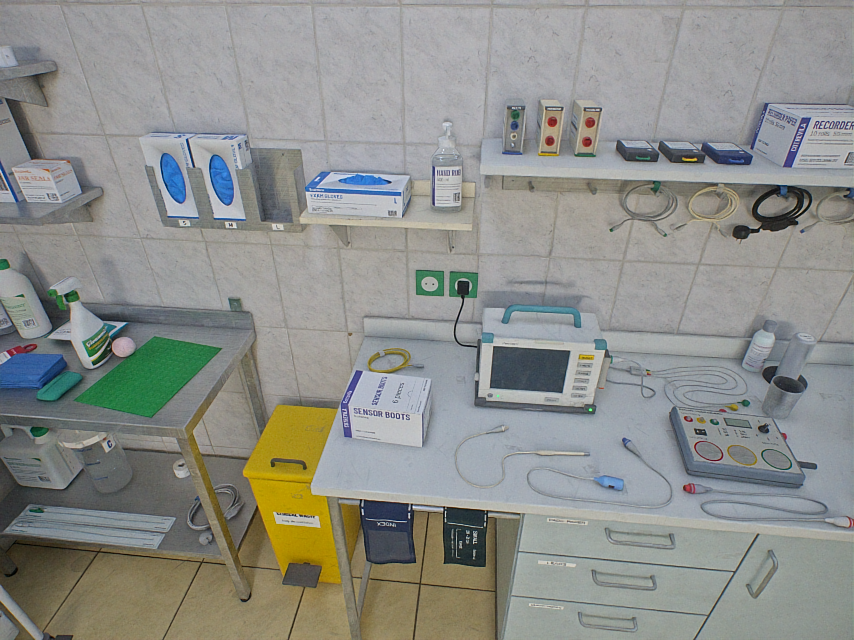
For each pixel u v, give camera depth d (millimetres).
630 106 1178
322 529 1647
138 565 1899
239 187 1306
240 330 1630
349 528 1832
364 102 1232
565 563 1213
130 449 2066
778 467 1109
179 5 1157
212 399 1401
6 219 1237
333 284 1529
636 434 1253
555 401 1306
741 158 1051
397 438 1214
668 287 1424
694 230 1326
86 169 1402
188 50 1207
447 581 1851
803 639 1293
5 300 1506
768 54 1096
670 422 1289
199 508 1809
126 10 1172
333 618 1741
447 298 1516
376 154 1299
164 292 1609
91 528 1740
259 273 1534
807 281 1373
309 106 1250
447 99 1209
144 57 1225
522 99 1166
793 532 1045
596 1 1073
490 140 1224
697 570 1177
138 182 1408
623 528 1119
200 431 1961
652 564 1184
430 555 1936
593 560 1196
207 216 1361
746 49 1093
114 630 1707
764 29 1071
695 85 1141
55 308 1667
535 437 1244
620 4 1072
